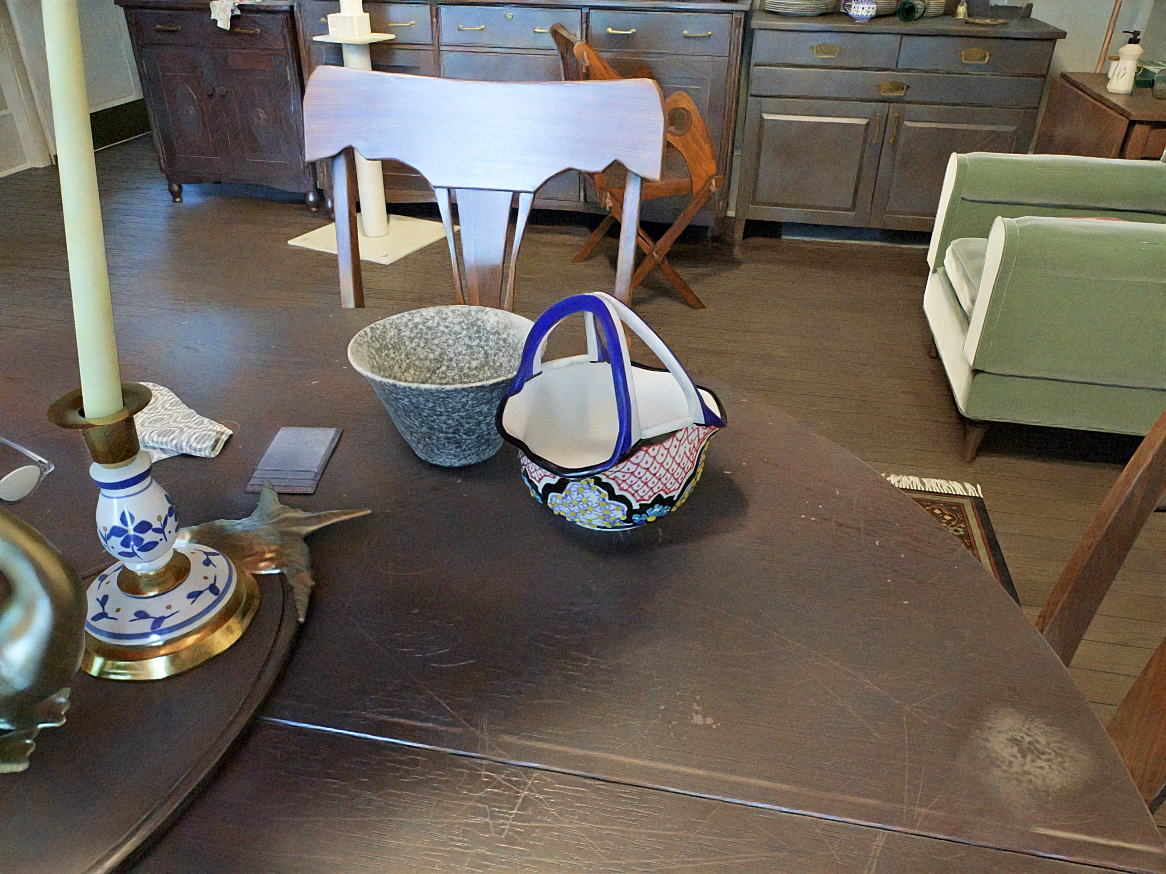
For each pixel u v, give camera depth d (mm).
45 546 481
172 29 3661
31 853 472
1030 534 2001
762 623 651
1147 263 1868
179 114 3879
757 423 903
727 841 499
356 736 560
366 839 497
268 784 527
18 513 757
